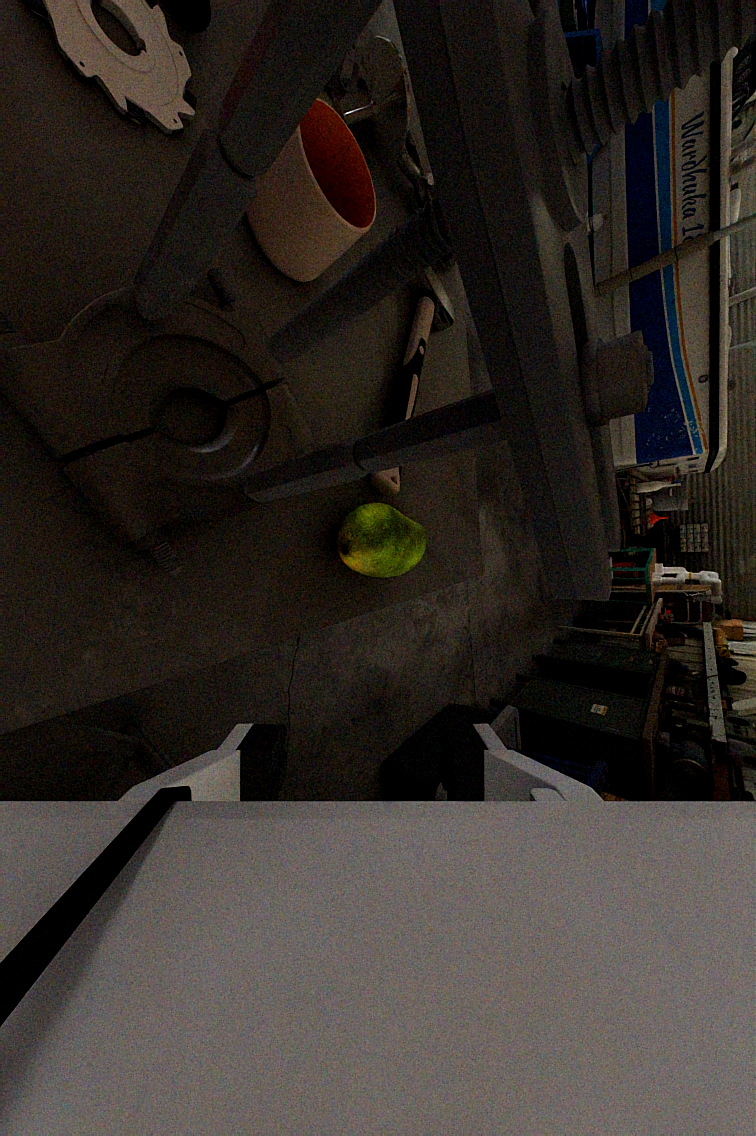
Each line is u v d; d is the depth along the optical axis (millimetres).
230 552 274
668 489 3510
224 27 282
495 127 68
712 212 2062
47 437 182
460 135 71
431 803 60
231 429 261
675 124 2151
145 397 219
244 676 1163
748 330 4864
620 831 52
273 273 309
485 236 78
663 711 2485
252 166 127
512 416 99
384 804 59
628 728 2026
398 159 415
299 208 259
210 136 127
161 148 246
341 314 138
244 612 282
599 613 5314
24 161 194
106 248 221
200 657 256
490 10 61
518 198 72
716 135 2019
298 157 239
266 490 226
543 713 2257
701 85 2057
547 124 73
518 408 97
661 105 2190
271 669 1237
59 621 200
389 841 51
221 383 254
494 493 2648
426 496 476
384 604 407
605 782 1501
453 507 529
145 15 235
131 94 228
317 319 143
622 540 6089
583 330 110
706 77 2039
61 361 182
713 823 54
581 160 91
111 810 57
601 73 74
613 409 103
